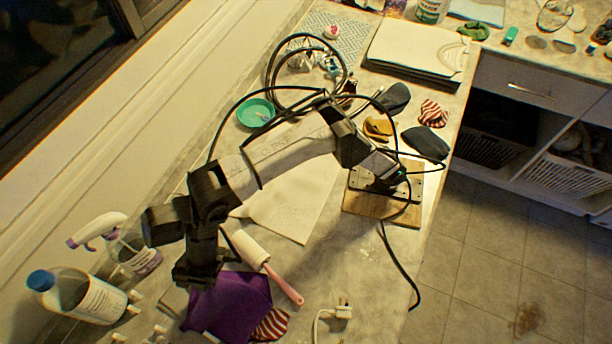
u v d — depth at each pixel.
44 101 0.680
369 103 1.113
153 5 0.793
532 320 1.629
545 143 1.582
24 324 0.668
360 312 0.795
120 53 0.752
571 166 1.634
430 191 0.962
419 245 0.881
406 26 1.262
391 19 1.281
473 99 2.189
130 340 0.759
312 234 0.892
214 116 1.015
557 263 1.773
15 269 0.586
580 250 1.811
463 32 1.296
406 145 1.043
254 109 1.105
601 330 1.610
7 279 0.579
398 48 1.214
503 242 1.829
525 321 1.626
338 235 0.892
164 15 0.825
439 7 1.272
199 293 0.794
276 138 0.552
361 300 0.809
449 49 1.215
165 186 0.906
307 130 0.549
